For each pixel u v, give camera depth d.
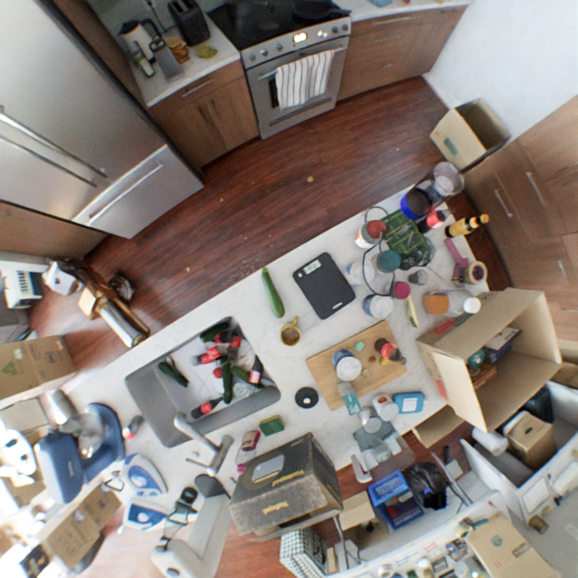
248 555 1.691
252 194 1.827
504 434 1.532
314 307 0.866
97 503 1.219
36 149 0.628
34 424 1.723
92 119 0.707
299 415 0.868
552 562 0.701
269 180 1.832
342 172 1.835
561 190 0.960
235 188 1.830
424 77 1.877
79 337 1.780
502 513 1.001
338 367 0.745
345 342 0.858
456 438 1.749
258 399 1.007
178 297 1.797
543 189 1.073
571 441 1.001
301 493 0.585
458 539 0.981
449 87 1.712
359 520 1.437
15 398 1.168
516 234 1.458
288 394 0.872
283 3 0.947
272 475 0.687
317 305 0.866
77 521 1.006
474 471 1.672
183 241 1.813
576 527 0.766
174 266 1.806
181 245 1.812
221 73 1.022
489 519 0.992
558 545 0.755
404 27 1.140
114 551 1.670
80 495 1.234
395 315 0.883
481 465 1.447
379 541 1.421
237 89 1.190
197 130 1.342
